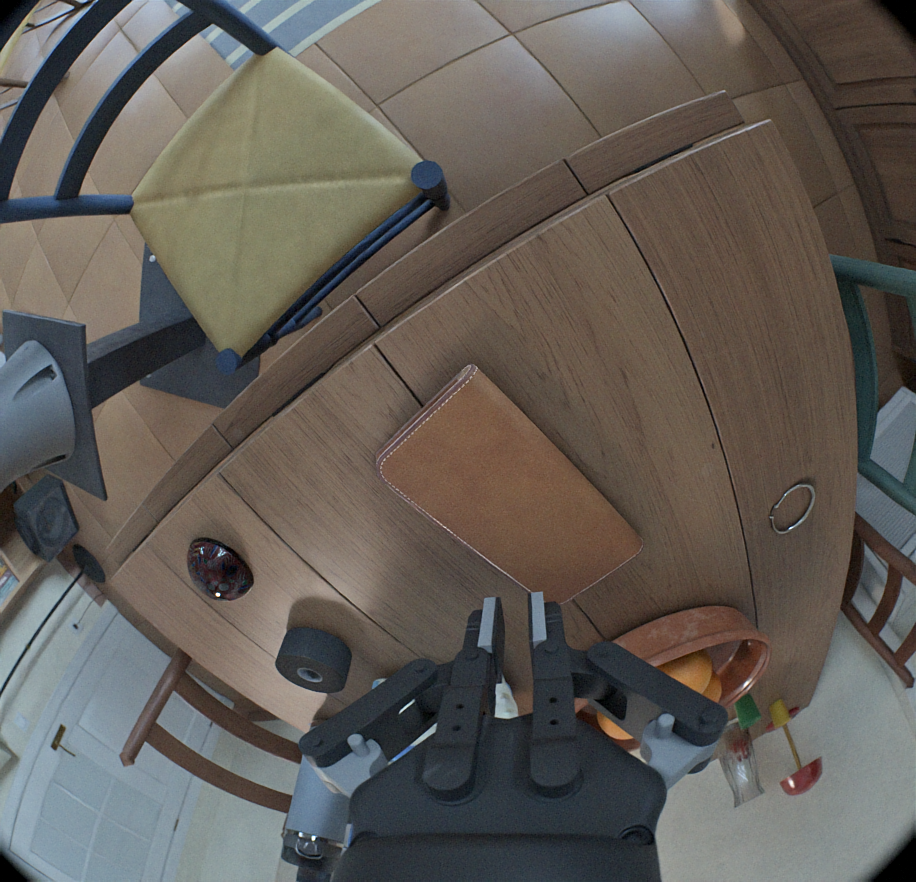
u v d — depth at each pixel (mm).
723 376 249
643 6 527
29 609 1145
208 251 510
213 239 503
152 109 680
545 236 219
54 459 483
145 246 876
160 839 888
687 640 307
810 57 384
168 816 1065
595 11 566
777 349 236
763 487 289
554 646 128
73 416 478
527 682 413
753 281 217
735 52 540
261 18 574
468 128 773
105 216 826
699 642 296
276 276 528
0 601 885
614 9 552
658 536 312
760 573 337
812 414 256
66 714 996
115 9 103
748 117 649
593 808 62
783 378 245
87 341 1015
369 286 269
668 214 205
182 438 1167
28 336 417
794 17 286
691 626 322
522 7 586
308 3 566
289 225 498
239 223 498
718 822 509
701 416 264
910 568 323
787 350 235
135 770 1135
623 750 79
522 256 225
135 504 1319
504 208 242
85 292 937
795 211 187
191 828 1113
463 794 73
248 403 310
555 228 217
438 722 98
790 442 269
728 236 206
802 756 495
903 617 508
